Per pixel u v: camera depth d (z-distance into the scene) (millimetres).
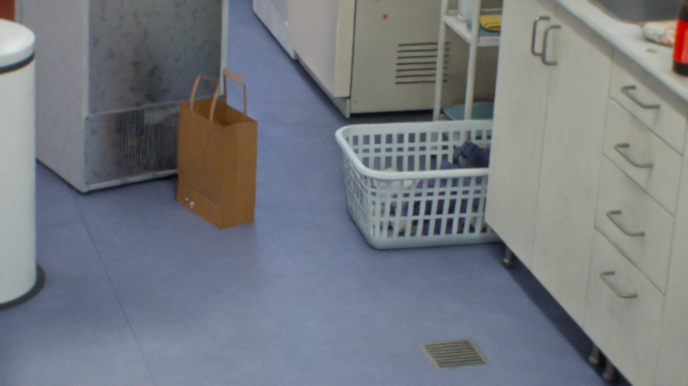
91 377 4785
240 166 5635
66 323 5049
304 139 6369
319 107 6658
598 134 4732
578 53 4817
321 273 5416
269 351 4964
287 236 5638
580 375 4932
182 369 4849
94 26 5648
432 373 4900
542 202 5095
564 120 4925
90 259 5421
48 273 5322
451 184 5768
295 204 5861
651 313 4509
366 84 6510
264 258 5488
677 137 4329
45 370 4806
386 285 5366
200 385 4777
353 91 6506
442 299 5302
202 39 5870
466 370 4925
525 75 5155
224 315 5141
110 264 5397
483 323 5179
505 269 5506
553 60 4970
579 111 4833
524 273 5488
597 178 4753
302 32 6814
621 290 4659
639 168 4524
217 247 5541
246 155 5632
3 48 4881
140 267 5389
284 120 6523
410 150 6328
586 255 4844
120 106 5789
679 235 4348
